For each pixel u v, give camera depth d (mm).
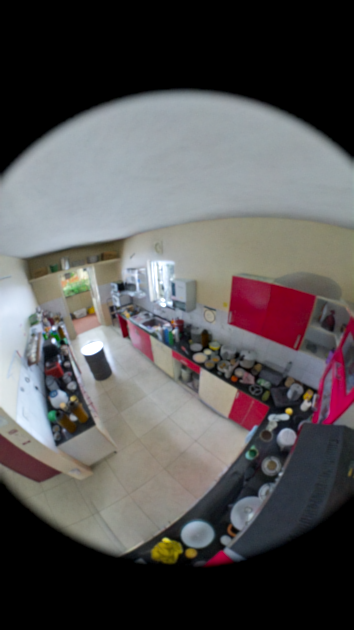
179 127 213
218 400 2097
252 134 208
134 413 2260
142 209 1176
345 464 210
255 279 1434
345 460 222
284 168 355
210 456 1636
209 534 417
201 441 1848
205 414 2258
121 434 1899
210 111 139
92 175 417
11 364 876
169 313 3255
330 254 987
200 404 2437
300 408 1315
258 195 747
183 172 535
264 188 618
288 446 938
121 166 410
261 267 1603
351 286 927
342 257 903
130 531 680
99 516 766
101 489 1106
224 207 1158
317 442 363
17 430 578
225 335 2383
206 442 1830
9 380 747
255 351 2073
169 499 1118
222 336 2435
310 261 1172
